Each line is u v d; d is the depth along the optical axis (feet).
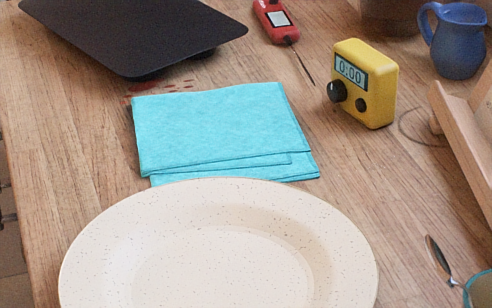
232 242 2.919
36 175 3.264
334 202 3.099
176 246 2.909
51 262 2.887
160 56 3.718
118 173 3.262
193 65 3.874
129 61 3.691
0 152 8.814
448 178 3.192
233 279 2.780
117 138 3.442
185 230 2.961
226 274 2.799
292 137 3.375
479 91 3.398
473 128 3.280
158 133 3.410
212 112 3.522
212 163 3.262
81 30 3.918
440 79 3.733
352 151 3.338
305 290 2.734
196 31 3.886
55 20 4.000
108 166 3.298
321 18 4.195
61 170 3.285
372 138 3.402
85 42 3.830
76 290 2.672
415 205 3.075
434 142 3.372
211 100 3.593
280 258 2.852
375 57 3.378
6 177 8.484
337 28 4.113
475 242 2.916
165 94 3.608
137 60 3.696
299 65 3.853
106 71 3.850
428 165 3.257
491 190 2.864
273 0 4.206
